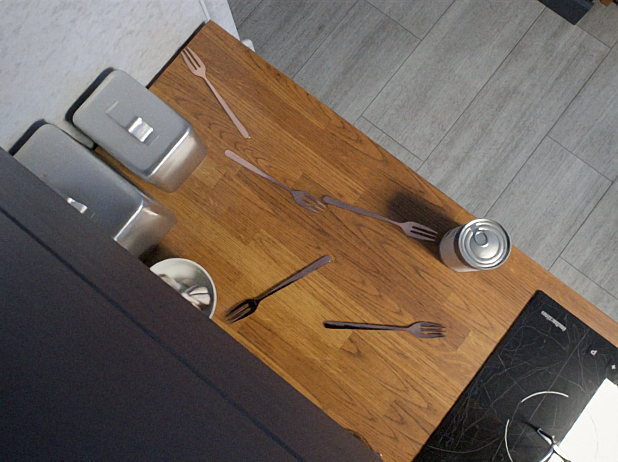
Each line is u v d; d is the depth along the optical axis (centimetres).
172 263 69.1
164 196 75.6
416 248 74.2
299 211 75.1
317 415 20.6
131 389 10.7
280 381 21.4
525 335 71.9
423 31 176.0
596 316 72.6
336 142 76.6
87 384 9.5
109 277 17.1
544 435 67.6
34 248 14.4
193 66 78.5
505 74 173.5
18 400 7.6
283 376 71.8
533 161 169.1
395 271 73.7
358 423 70.8
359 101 172.6
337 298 73.2
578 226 165.9
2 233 13.6
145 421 9.9
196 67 78.2
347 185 75.6
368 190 75.5
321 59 174.9
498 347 71.7
